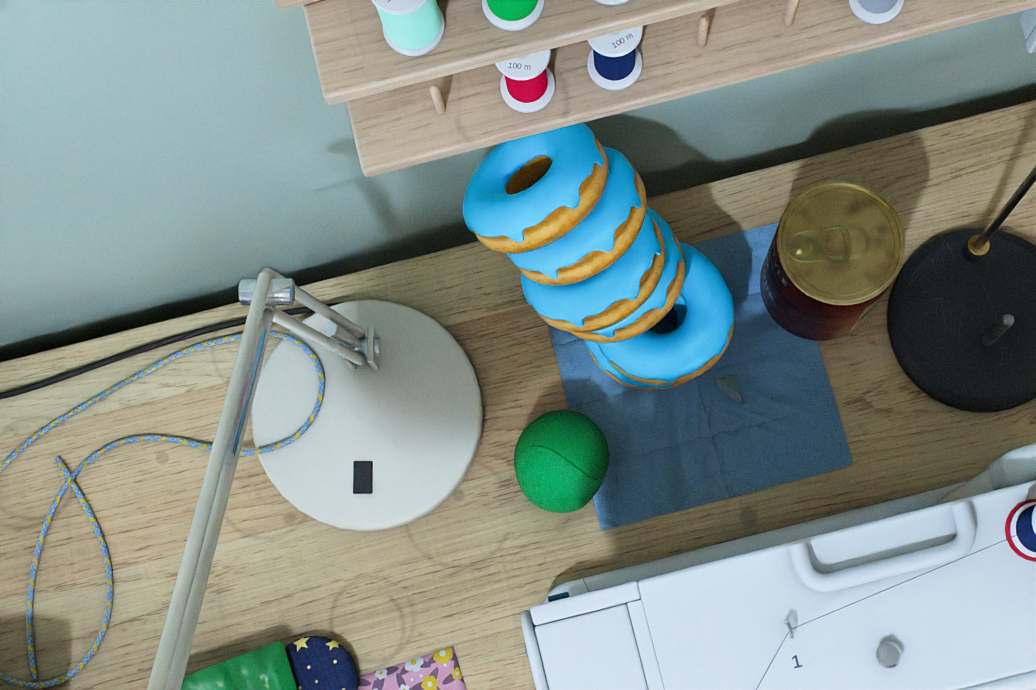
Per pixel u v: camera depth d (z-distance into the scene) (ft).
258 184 3.435
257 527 3.880
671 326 3.908
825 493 3.824
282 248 3.893
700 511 3.832
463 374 3.861
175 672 2.221
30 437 3.936
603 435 3.751
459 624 3.815
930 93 3.952
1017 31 3.667
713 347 3.641
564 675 2.862
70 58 2.661
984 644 2.834
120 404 3.950
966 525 2.838
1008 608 2.842
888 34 2.875
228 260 3.882
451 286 3.959
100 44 2.639
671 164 3.998
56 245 3.495
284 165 3.365
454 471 3.823
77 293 3.846
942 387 3.812
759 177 3.966
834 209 3.578
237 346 3.960
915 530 2.874
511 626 3.808
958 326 3.834
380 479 3.815
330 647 3.778
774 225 3.940
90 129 2.953
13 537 3.907
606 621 2.874
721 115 3.732
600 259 3.361
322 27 2.541
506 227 3.288
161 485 3.910
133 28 2.613
